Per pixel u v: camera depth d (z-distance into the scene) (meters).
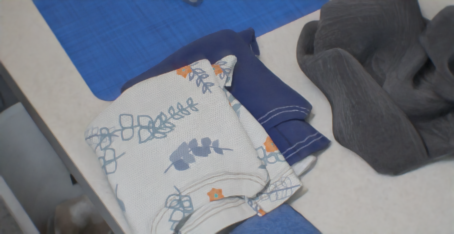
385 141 1.050
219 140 1.038
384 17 1.109
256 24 1.169
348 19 1.096
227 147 1.036
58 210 2.033
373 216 1.028
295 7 1.183
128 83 1.068
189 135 1.033
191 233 1.003
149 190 1.015
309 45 1.126
